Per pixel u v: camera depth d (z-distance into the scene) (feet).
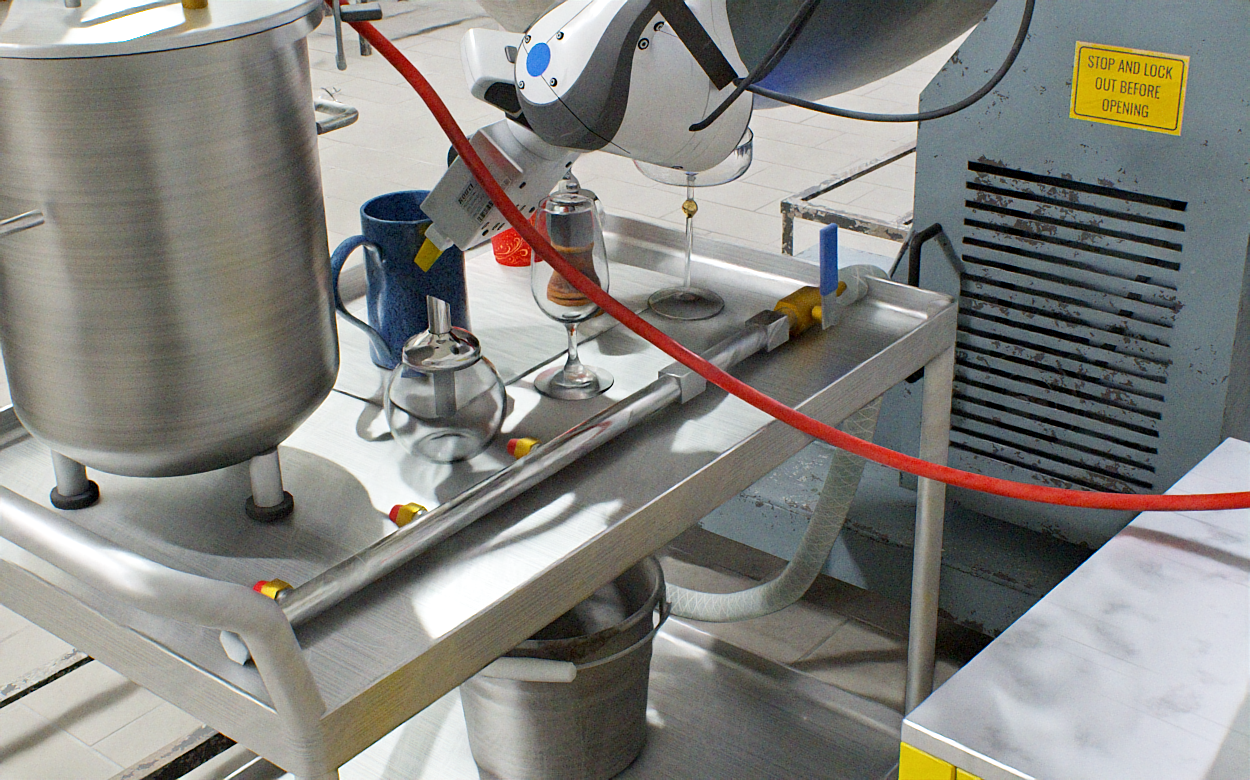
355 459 4.053
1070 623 3.402
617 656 4.907
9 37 3.180
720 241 5.144
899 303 4.796
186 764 5.244
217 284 3.448
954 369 5.859
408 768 5.289
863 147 12.869
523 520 3.758
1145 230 5.220
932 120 5.572
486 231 4.205
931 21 6.330
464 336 3.946
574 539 3.675
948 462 6.014
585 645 4.871
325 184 12.401
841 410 4.250
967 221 6.064
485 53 3.980
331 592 3.392
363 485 3.930
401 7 17.907
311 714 2.954
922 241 5.598
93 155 3.270
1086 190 5.721
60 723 6.412
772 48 3.579
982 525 6.239
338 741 3.023
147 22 3.236
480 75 3.924
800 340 4.631
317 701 2.962
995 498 5.936
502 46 4.026
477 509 3.699
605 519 3.752
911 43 6.442
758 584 7.181
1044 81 5.265
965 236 6.091
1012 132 5.398
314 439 4.157
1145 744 3.039
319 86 14.992
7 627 7.037
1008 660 3.290
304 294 3.641
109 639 3.310
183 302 3.428
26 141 3.281
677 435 4.122
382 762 5.320
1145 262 5.468
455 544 3.670
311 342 3.695
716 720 5.472
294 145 3.525
